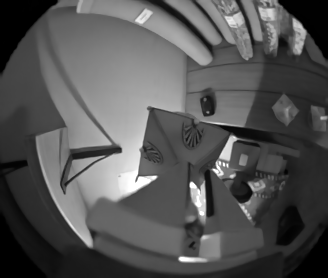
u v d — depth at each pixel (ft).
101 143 1.004
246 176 1.156
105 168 1.077
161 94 1.447
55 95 0.518
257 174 1.031
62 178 0.373
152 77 1.270
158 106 1.458
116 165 1.177
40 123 0.453
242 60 0.893
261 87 0.824
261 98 0.863
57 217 0.197
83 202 0.794
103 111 0.951
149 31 0.963
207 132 0.271
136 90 1.164
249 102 1.001
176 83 1.610
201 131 0.269
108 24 0.544
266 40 0.331
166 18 0.507
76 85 0.658
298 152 0.667
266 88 0.774
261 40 0.504
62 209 0.241
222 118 1.330
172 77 1.519
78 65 0.587
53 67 0.377
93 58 0.671
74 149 0.788
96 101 0.867
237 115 1.160
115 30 0.657
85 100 0.779
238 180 1.006
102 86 0.865
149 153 0.297
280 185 0.831
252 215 1.022
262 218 0.979
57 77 0.465
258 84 0.844
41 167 0.176
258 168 1.030
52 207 0.189
